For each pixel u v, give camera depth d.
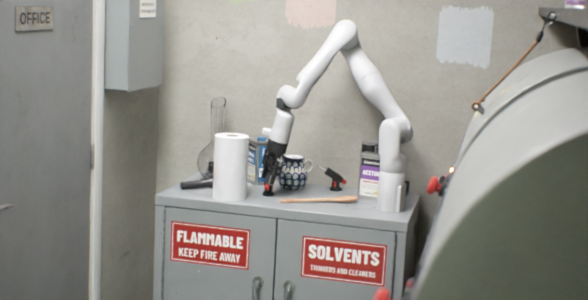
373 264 3.101
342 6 3.448
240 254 3.207
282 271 3.181
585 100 1.254
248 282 3.217
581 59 1.961
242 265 3.212
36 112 2.715
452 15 3.359
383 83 3.211
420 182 3.485
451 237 1.076
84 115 3.033
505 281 1.070
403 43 3.417
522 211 1.053
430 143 3.453
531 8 3.292
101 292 3.296
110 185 3.288
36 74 2.694
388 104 3.204
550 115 1.257
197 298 3.273
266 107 3.580
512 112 1.565
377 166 3.317
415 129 3.458
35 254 2.788
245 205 3.173
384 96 3.200
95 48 3.055
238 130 3.621
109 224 3.311
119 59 3.127
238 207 3.179
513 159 1.098
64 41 2.848
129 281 3.549
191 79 3.633
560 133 1.071
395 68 3.439
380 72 3.454
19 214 2.670
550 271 1.056
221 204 3.192
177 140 3.688
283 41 3.522
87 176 3.098
